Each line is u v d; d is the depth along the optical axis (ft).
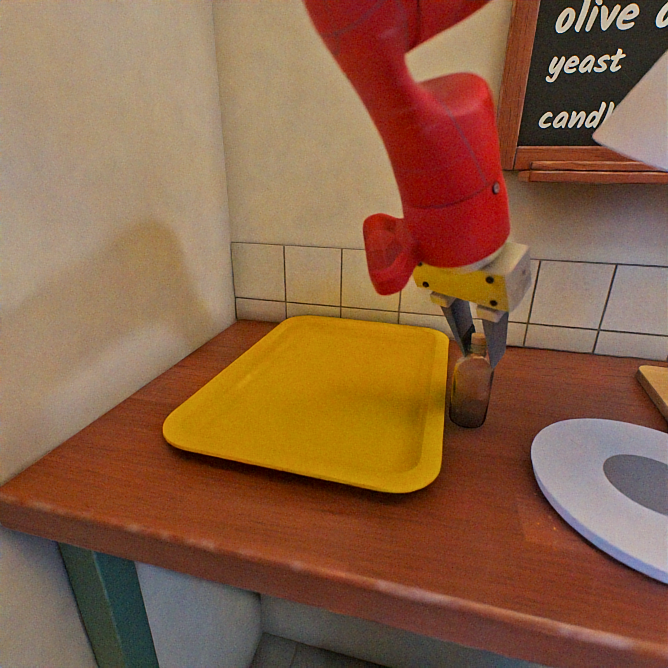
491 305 1.063
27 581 1.263
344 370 1.786
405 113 0.717
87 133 1.310
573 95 1.663
